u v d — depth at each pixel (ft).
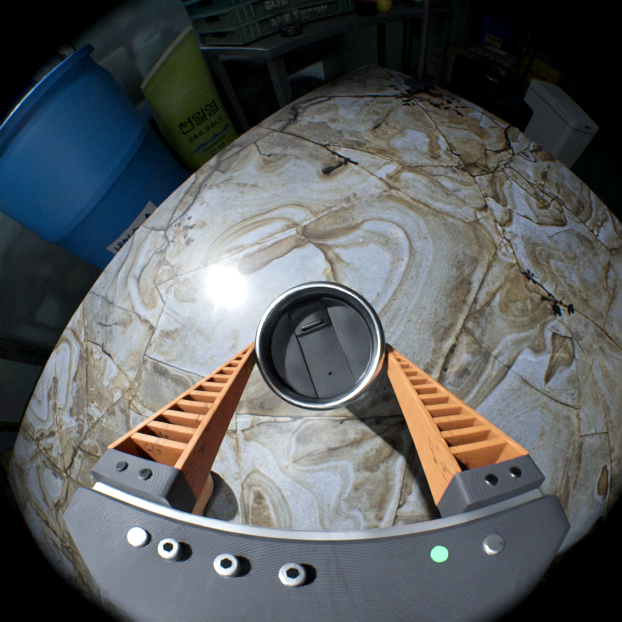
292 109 1.567
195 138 2.740
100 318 1.345
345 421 0.976
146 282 1.336
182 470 0.211
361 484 0.892
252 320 1.157
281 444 0.990
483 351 0.947
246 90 3.637
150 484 0.183
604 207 0.958
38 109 0.713
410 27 3.517
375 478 0.890
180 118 2.370
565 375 0.822
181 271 1.304
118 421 1.136
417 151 1.279
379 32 3.274
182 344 1.186
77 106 0.965
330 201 1.263
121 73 1.969
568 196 1.038
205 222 1.369
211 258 1.289
